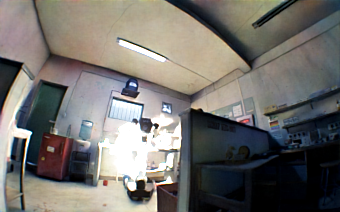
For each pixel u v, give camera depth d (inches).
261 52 78.70
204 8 55.07
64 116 78.30
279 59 65.98
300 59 50.40
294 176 32.27
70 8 47.32
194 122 31.63
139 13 60.22
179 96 156.45
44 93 77.08
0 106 8.45
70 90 87.59
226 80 114.77
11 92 10.65
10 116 11.02
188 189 24.31
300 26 43.37
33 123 65.25
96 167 67.19
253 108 82.20
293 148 38.05
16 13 21.24
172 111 142.39
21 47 39.69
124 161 96.16
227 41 73.37
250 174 15.09
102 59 100.28
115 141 97.47
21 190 15.60
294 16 39.51
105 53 93.07
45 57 74.83
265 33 61.08
